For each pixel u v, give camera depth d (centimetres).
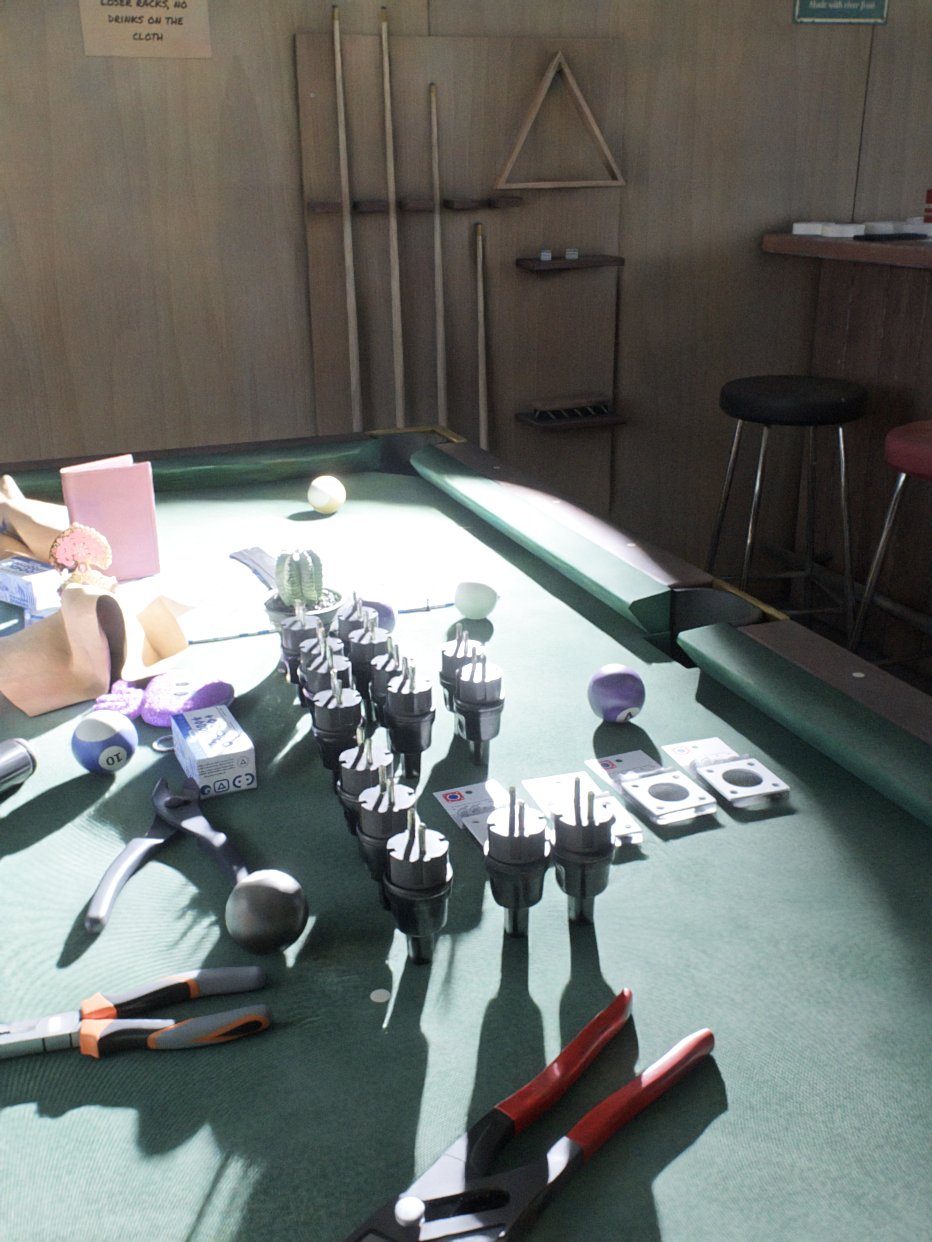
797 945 75.9
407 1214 54.9
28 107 254.8
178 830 88.6
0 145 255.3
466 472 171.7
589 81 292.4
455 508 170.4
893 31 318.2
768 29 306.0
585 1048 65.5
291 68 270.0
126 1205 57.9
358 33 272.5
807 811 91.1
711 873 83.5
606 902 80.4
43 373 272.6
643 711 107.7
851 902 80.1
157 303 276.1
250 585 139.5
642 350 322.9
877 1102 63.5
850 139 324.0
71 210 263.9
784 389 284.1
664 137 305.6
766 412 277.9
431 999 71.4
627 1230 56.2
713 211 316.9
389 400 300.8
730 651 109.5
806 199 325.3
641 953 75.2
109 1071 66.3
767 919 78.4
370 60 273.4
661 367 326.5
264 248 280.4
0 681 113.7
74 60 255.0
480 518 165.6
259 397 291.2
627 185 306.3
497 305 302.6
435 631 126.4
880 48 318.5
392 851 72.2
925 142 332.3
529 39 284.2
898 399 308.2
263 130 272.1
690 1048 65.4
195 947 76.4
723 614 124.5
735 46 304.4
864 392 282.6
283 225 280.2
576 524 146.4
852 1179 58.9
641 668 116.7
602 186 295.7
